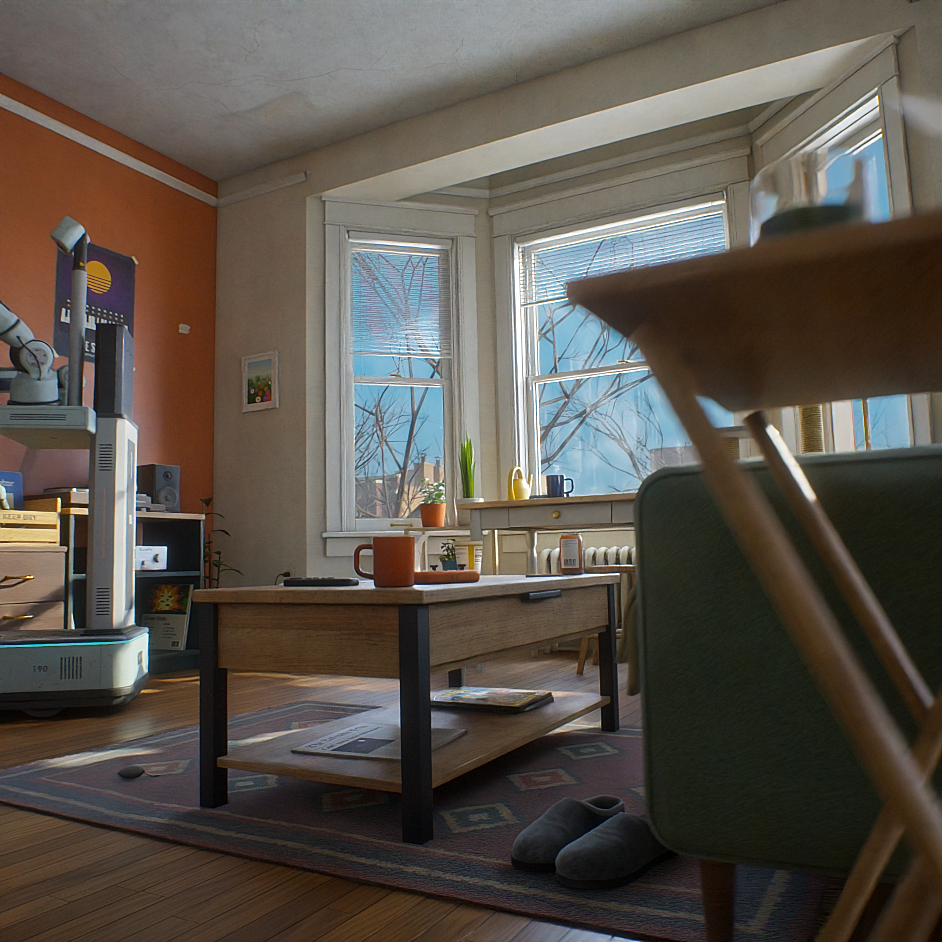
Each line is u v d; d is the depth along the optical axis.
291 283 4.532
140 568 3.768
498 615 1.720
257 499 4.523
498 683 3.264
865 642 0.858
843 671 0.449
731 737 0.915
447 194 4.765
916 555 0.840
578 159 4.584
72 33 3.442
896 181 3.187
